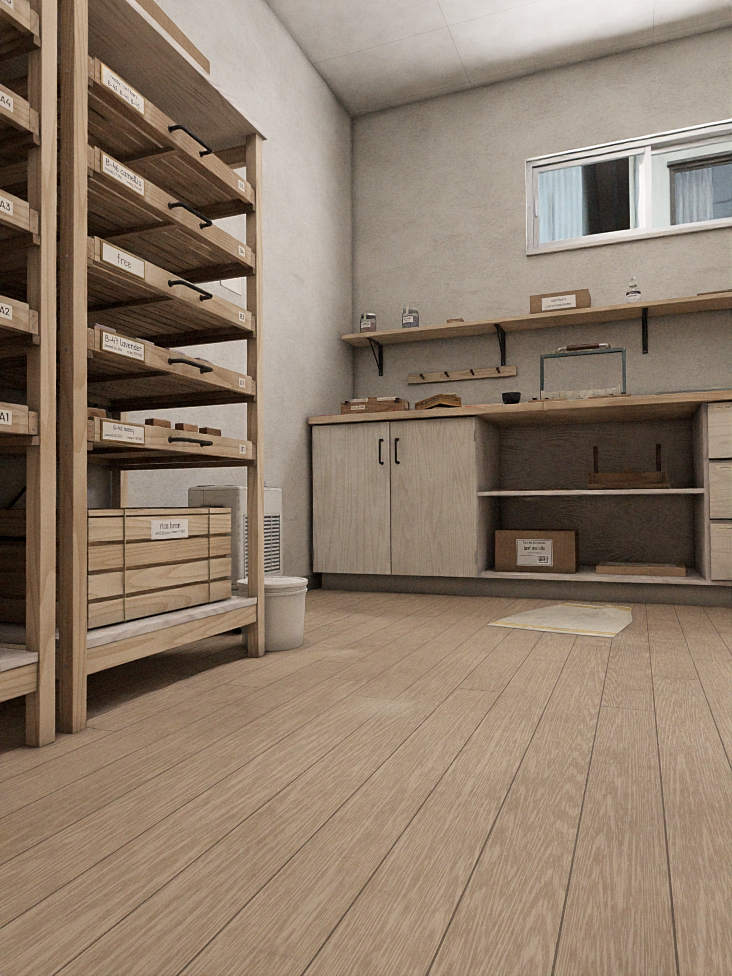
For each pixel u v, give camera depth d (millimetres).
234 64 2793
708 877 760
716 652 1892
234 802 962
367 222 3907
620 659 1818
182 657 1886
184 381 1760
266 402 2989
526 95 3578
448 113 3738
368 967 617
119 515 1463
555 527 3453
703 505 2750
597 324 3422
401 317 3818
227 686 1579
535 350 3535
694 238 3262
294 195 3271
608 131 3420
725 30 3229
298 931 670
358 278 3922
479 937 658
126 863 800
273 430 3043
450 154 3729
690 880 754
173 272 1975
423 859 803
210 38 2635
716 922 679
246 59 2881
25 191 1384
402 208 3828
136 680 1641
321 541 3315
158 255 1850
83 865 796
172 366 1550
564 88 3506
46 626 1203
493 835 860
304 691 1531
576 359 3457
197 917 694
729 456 2656
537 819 903
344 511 3272
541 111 3547
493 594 3063
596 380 3418
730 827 876
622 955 630
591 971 609
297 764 1101
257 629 1874
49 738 1205
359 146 3936
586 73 3466
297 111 3316
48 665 1206
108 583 1431
